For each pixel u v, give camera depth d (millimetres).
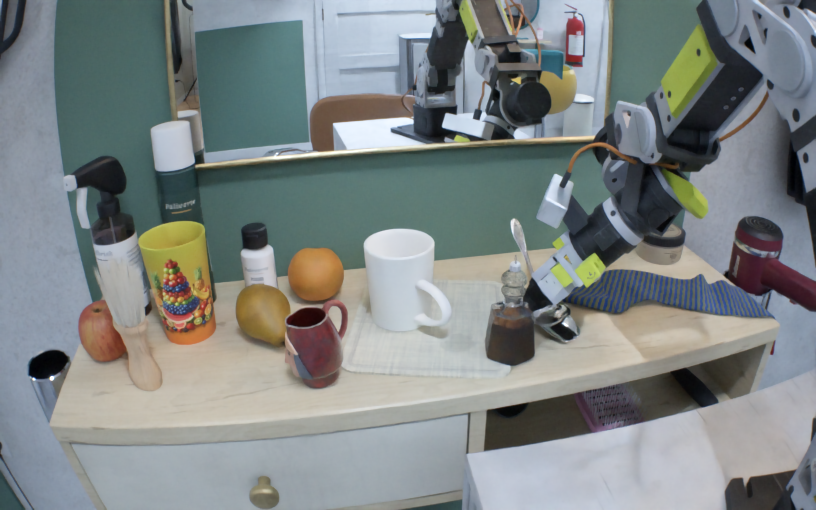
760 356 669
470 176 795
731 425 456
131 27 614
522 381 580
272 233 769
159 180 638
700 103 435
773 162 927
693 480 403
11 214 680
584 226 608
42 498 908
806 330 1165
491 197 815
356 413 545
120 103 651
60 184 688
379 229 799
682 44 775
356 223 789
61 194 694
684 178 589
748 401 482
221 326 676
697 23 765
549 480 423
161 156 623
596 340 642
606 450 448
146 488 540
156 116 670
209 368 599
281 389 570
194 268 608
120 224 715
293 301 732
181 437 517
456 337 650
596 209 602
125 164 684
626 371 600
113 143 669
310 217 771
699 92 415
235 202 740
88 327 560
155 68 645
